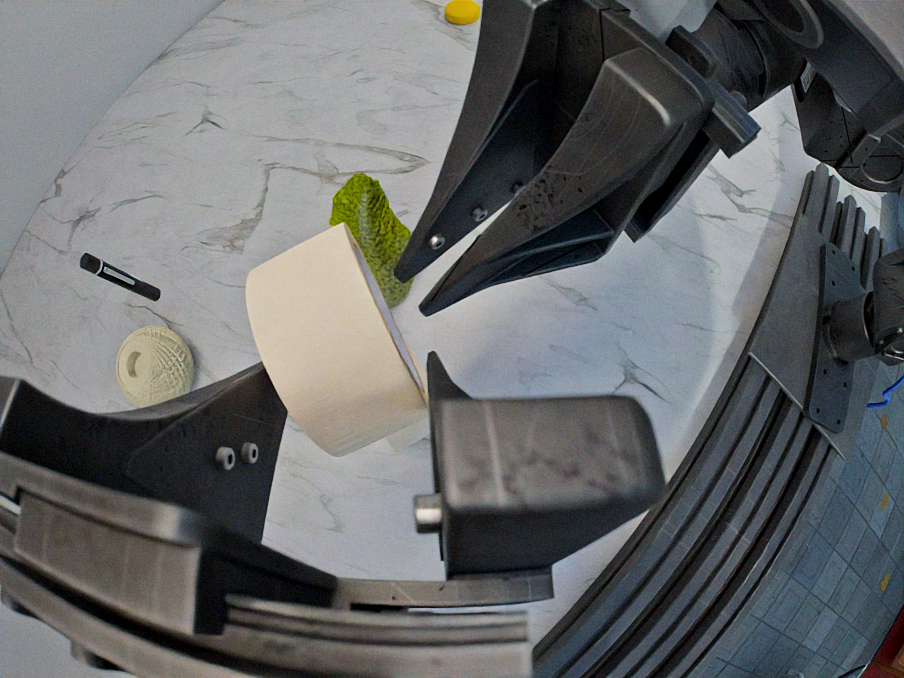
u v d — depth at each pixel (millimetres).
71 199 395
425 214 145
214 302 367
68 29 253
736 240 385
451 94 411
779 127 421
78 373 351
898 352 210
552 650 282
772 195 398
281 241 379
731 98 76
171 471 72
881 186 107
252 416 114
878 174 104
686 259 379
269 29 441
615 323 366
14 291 371
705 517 295
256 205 386
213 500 88
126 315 364
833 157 114
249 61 428
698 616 277
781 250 384
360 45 428
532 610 319
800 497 296
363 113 406
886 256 212
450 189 135
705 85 69
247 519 105
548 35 90
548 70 106
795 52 102
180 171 396
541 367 359
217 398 94
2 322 361
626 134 83
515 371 358
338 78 417
